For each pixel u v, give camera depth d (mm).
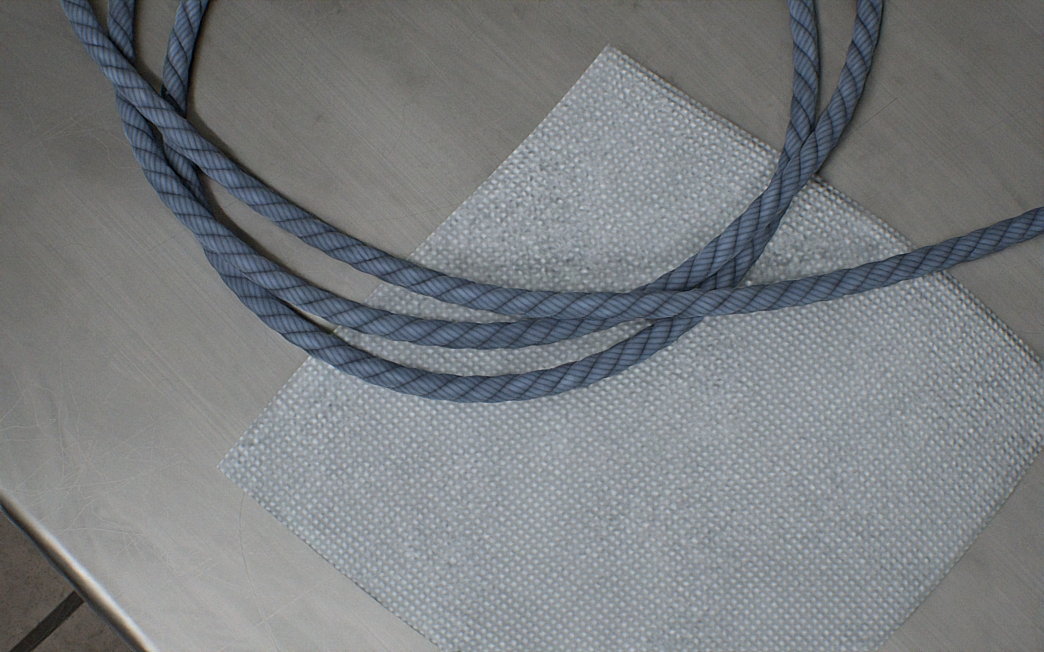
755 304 569
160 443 572
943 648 561
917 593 562
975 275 580
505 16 595
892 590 562
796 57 587
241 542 567
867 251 580
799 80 585
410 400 572
